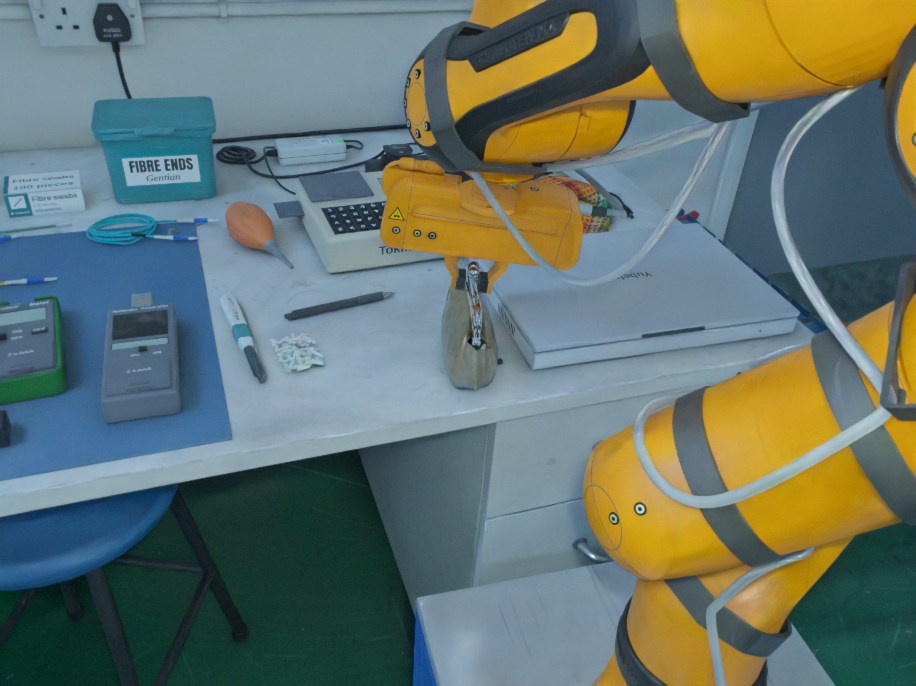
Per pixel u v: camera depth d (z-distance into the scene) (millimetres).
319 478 1778
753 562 501
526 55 503
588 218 1198
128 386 796
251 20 1320
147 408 799
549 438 940
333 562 1595
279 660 1419
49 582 945
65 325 928
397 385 874
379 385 872
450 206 783
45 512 992
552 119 602
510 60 516
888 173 1982
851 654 1494
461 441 1030
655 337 930
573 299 970
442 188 773
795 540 480
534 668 808
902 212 2075
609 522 515
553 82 487
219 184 1255
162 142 1142
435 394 865
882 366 400
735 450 477
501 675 800
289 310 981
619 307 961
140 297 938
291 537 1641
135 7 1215
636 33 437
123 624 1462
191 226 1136
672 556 497
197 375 867
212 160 1184
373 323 968
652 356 943
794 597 590
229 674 1394
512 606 865
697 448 488
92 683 1370
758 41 410
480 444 957
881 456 400
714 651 569
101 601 1007
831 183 1940
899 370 389
